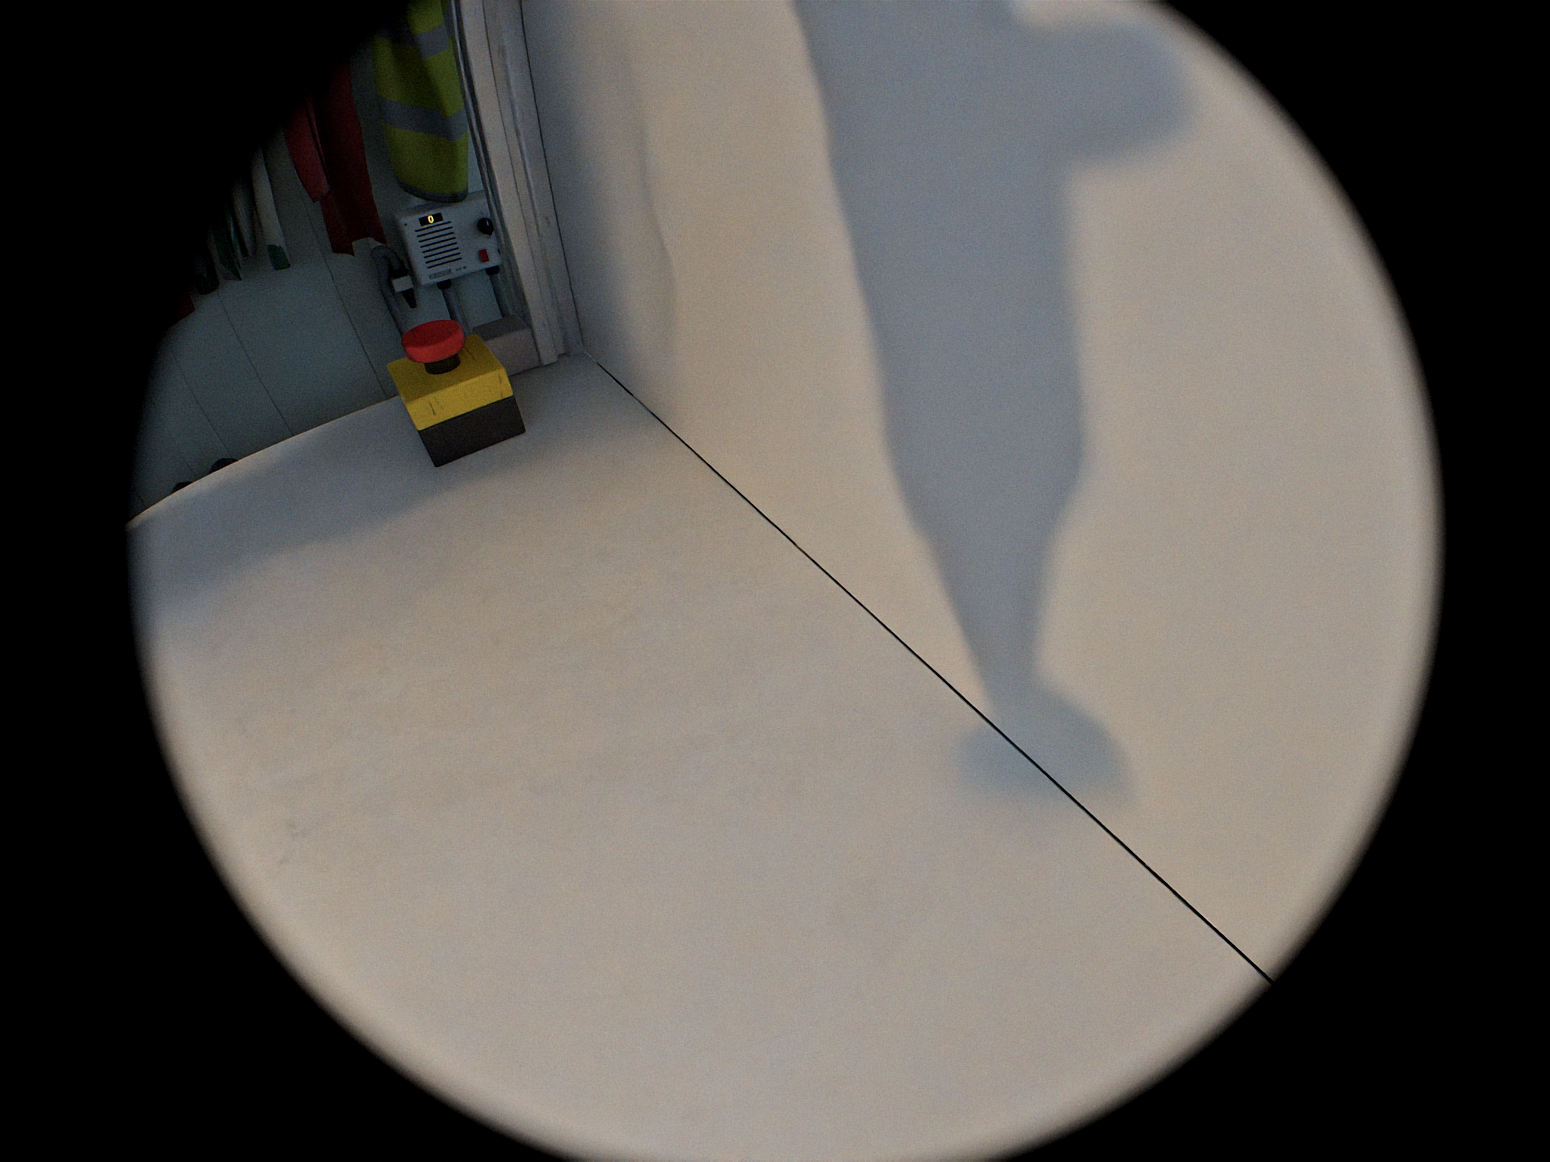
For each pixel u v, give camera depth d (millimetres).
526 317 452
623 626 300
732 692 275
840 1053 178
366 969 184
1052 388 168
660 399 409
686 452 402
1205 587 155
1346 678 130
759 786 245
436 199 1113
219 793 222
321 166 919
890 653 293
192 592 300
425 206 1154
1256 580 142
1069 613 201
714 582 322
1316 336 107
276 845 211
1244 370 123
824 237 212
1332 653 131
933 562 249
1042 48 123
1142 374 144
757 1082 171
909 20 144
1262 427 125
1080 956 199
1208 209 114
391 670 275
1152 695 186
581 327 476
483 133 346
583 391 452
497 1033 176
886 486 251
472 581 317
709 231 269
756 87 201
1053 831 233
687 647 292
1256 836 171
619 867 220
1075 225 140
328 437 407
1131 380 147
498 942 197
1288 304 109
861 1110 165
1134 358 144
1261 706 154
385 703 262
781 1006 188
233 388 1120
